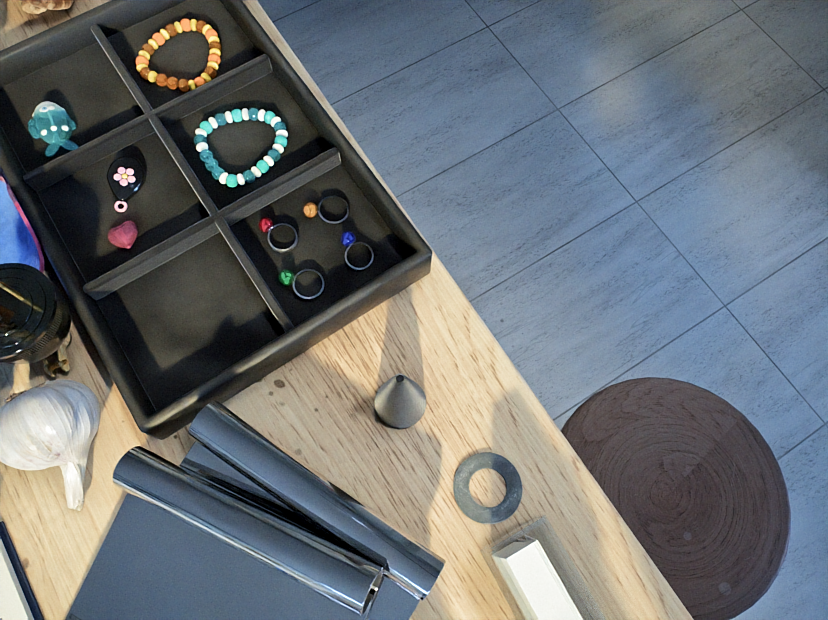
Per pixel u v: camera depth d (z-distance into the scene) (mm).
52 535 356
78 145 436
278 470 322
